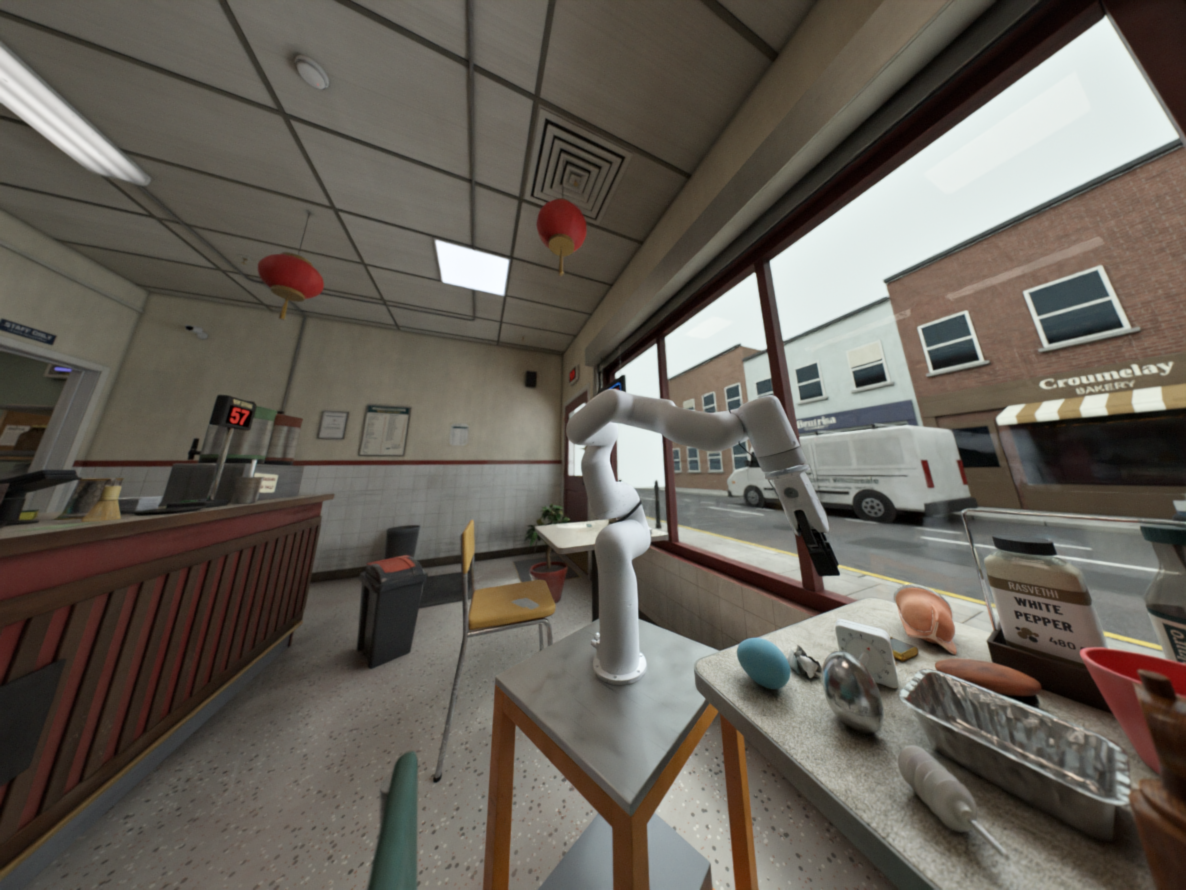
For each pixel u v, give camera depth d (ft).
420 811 3.059
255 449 5.226
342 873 2.592
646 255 7.731
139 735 3.277
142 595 3.163
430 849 2.747
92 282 8.227
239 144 5.423
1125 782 0.845
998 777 0.973
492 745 2.021
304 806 3.127
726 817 2.954
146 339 9.358
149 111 4.912
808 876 2.516
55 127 4.910
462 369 13.174
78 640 2.667
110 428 8.681
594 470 2.516
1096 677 1.110
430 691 4.756
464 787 3.286
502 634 6.404
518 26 4.058
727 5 3.911
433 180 6.156
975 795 0.952
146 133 5.223
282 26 4.017
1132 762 1.047
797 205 3.782
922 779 0.923
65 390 8.206
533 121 5.151
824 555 1.549
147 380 9.184
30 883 2.567
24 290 7.042
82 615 2.681
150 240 7.553
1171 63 1.865
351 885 2.515
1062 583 1.422
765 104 4.537
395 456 11.451
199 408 9.524
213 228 7.226
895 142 3.150
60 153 5.521
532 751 3.695
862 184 3.467
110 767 2.989
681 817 2.961
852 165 3.437
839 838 2.769
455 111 4.995
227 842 2.830
